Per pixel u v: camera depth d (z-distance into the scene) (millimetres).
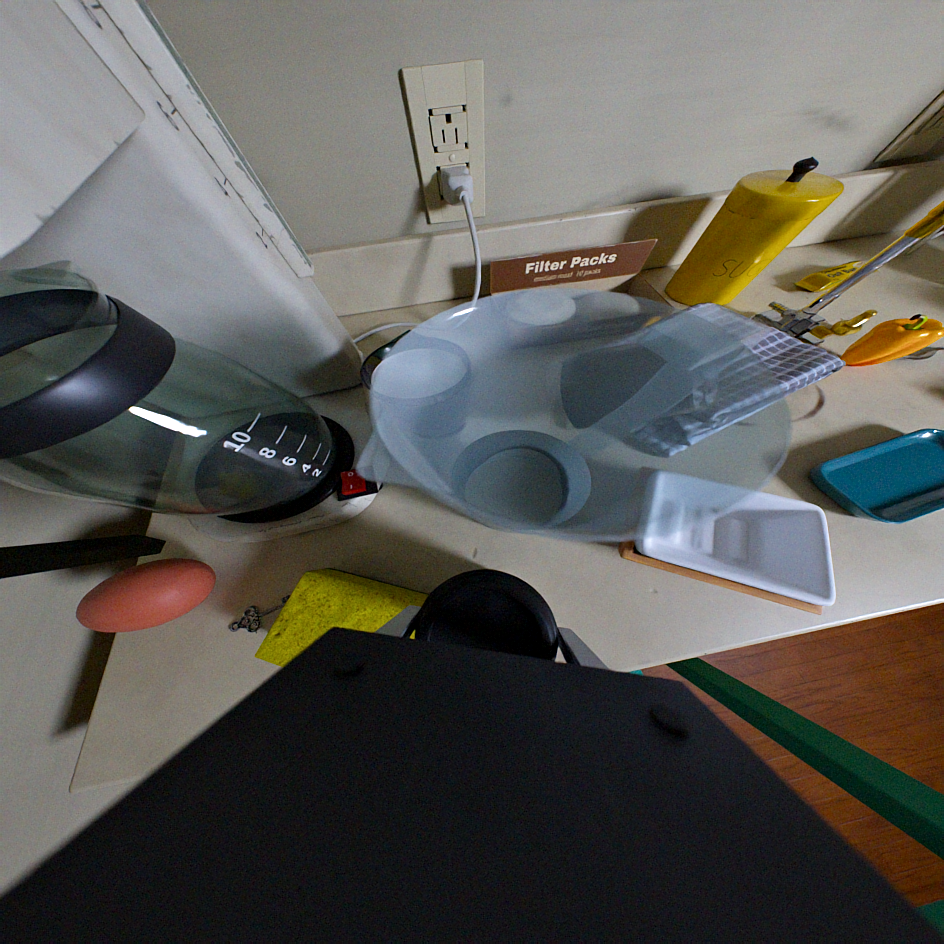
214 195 126
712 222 299
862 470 235
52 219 118
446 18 199
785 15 226
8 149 51
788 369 213
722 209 286
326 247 310
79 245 128
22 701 190
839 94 279
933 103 298
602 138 278
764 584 161
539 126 261
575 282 350
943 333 241
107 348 96
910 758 734
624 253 322
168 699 187
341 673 54
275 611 210
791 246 415
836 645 857
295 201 280
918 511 210
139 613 169
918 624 872
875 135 319
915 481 229
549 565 216
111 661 199
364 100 227
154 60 103
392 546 229
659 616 196
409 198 295
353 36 199
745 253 292
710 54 238
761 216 263
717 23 223
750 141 303
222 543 237
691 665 427
